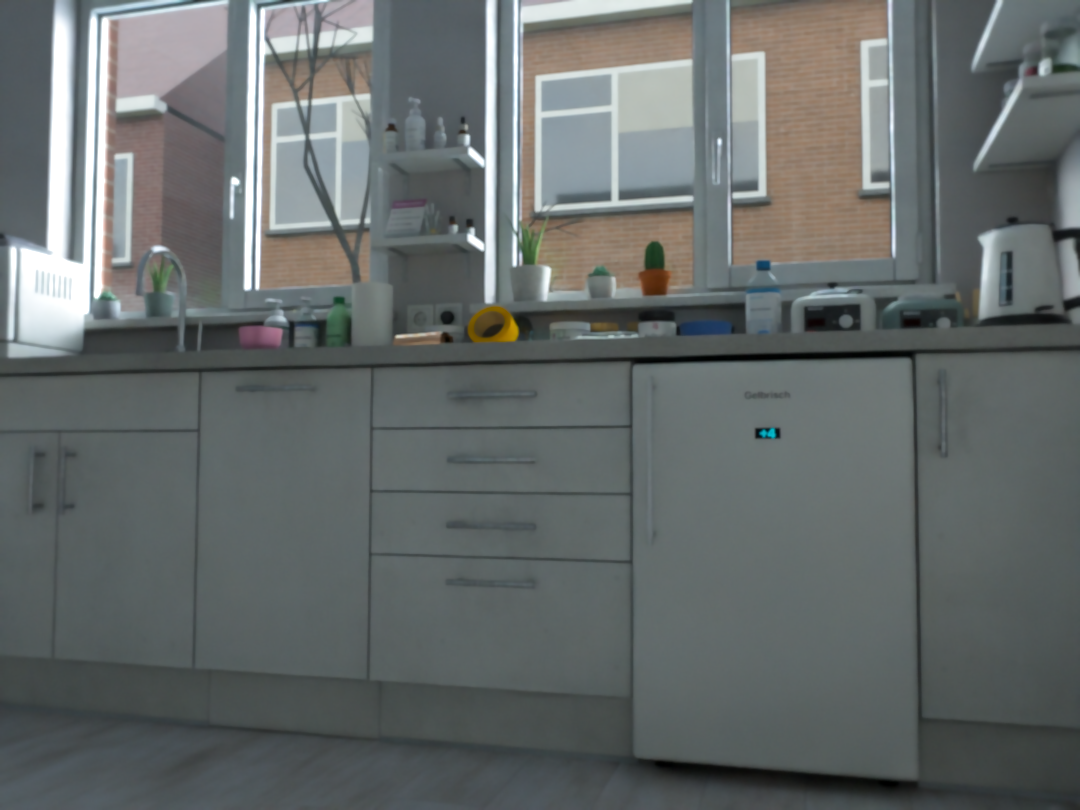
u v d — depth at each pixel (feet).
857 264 8.388
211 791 6.174
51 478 7.952
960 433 6.141
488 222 9.101
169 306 9.902
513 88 9.390
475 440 6.997
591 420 6.778
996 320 6.256
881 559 6.102
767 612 6.269
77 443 7.902
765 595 6.278
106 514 7.793
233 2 10.278
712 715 6.326
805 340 6.295
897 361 6.142
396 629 7.082
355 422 7.255
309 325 8.979
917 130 8.384
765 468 6.320
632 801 6.016
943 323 7.146
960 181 7.946
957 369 6.165
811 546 6.218
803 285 8.569
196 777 6.446
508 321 7.633
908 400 6.111
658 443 6.513
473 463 6.992
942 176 7.985
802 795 6.135
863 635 6.107
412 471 7.114
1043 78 6.045
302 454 7.358
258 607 7.389
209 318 9.529
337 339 8.880
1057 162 7.476
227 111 10.227
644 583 6.489
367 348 7.117
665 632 6.435
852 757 6.086
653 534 6.408
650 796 6.107
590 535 6.737
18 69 10.554
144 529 7.692
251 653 7.384
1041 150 7.283
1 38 10.638
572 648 6.729
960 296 7.900
